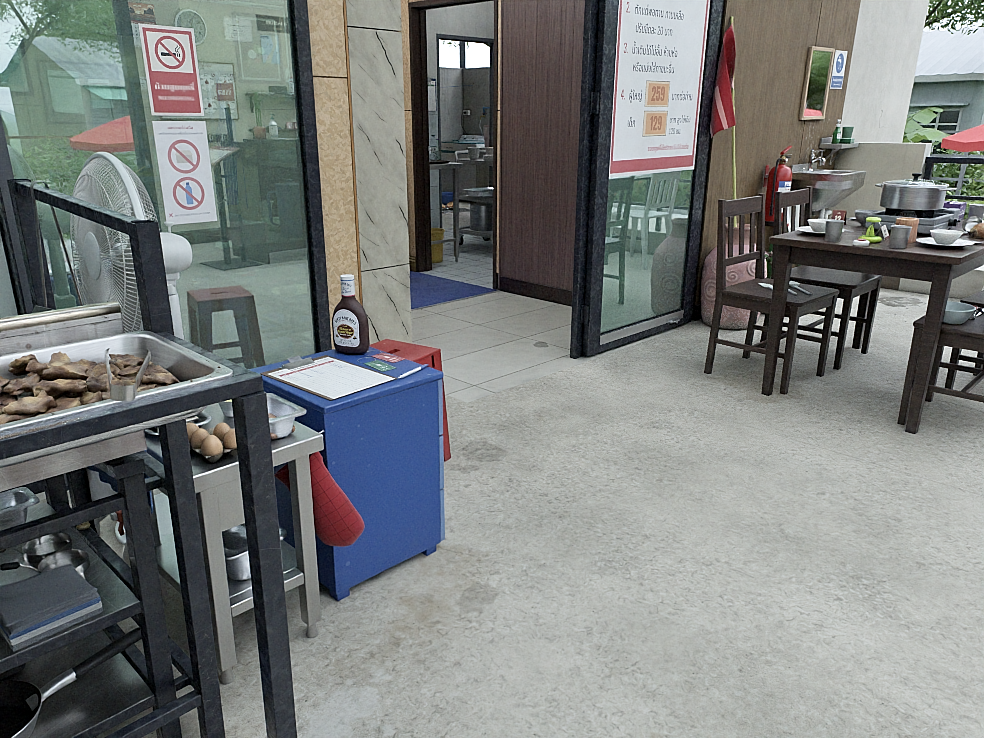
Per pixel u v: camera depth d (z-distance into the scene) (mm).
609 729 1677
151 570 1493
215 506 1668
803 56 5149
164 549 1990
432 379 2144
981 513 2591
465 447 3071
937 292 3030
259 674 1838
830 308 3794
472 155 7405
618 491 2718
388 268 3535
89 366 1193
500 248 5688
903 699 1775
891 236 3124
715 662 1881
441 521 2317
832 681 1825
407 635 1971
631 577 2217
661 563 2287
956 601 2128
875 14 5815
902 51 6342
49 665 1657
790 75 5086
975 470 2898
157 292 1313
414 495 2206
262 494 1155
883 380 3856
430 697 1765
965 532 2473
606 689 1791
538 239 5406
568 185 5109
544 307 5293
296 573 1885
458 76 11575
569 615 2049
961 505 2641
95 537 1724
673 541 2404
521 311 5184
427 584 2181
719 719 1708
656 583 2190
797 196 4184
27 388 1054
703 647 1933
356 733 1665
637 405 3518
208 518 1663
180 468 1418
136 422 1004
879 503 2648
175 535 1472
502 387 3745
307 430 1817
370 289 3490
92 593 1452
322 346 3335
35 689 1527
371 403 2013
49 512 1829
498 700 1756
